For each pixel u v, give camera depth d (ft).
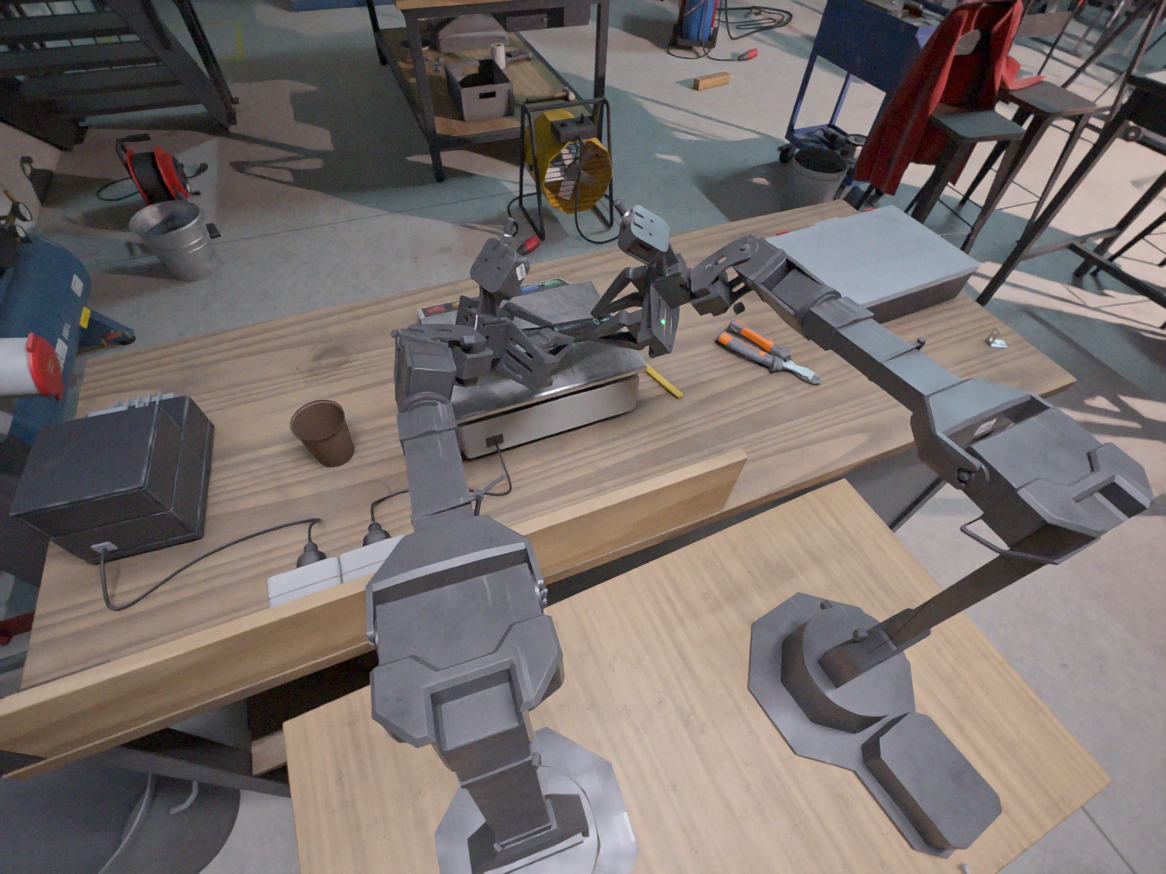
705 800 1.999
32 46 10.170
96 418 2.164
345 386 2.901
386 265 8.509
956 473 1.234
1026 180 10.898
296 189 9.809
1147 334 8.063
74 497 1.943
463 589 1.018
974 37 7.203
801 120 12.315
